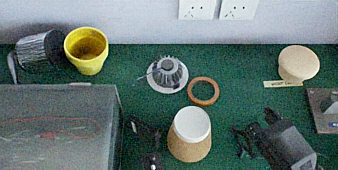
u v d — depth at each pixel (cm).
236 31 81.0
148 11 74.4
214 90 77.4
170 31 80.9
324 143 70.8
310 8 73.7
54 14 75.3
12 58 80.2
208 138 63.4
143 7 73.3
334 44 85.4
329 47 84.9
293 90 77.9
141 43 85.4
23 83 78.8
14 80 77.7
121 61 82.3
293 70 73.9
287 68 74.4
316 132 71.5
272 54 83.6
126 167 67.9
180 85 78.2
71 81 79.1
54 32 73.8
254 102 76.1
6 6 72.9
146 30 80.6
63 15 75.6
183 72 80.2
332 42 85.1
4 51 83.9
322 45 85.2
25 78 79.5
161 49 84.4
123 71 80.7
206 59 82.7
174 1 71.6
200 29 80.3
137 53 83.7
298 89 78.1
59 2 71.8
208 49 84.4
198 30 80.6
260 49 84.5
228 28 79.9
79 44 78.1
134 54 83.5
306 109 75.2
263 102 76.1
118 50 84.2
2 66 81.4
